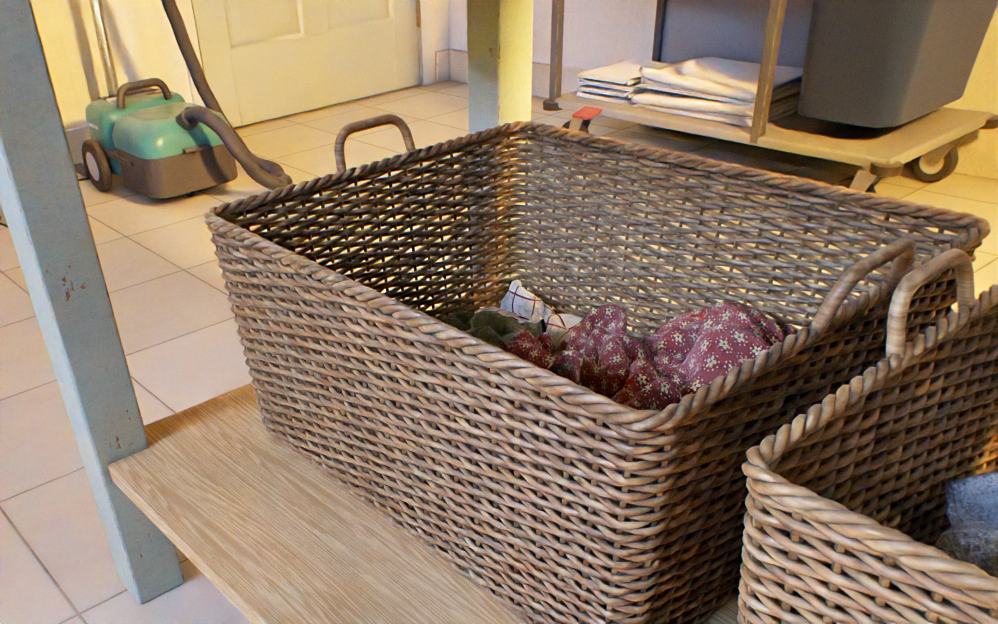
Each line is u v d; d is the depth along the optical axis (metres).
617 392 0.764
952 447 0.682
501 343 0.795
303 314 0.789
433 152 1.020
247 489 0.903
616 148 0.995
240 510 0.873
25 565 1.136
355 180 0.971
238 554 0.817
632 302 1.047
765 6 2.341
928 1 1.727
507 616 0.732
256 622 0.757
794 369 0.607
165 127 2.212
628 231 1.019
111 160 2.401
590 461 0.558
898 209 0.785
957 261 0.582
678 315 1.004
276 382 0.898
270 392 0.940
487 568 0.732
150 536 1.028
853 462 0.568
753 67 2.258
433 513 0.767
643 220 0.997
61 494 1.263
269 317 0.851
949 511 0.657
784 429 0.493
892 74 1.801
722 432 0.573
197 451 0.967
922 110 1.906
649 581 0.604
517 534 0.666
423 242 1.059
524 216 1.136
